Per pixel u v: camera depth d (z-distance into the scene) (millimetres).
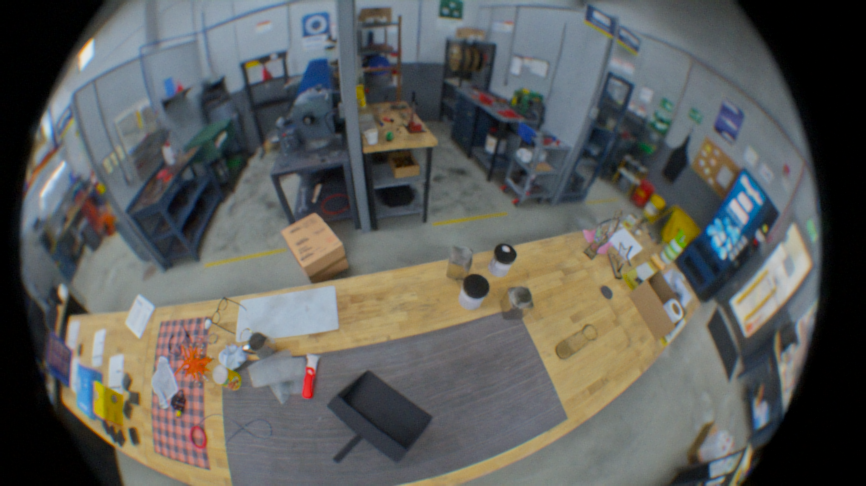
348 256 2155
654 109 2419
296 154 1879
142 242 1443
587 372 787
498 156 3101
